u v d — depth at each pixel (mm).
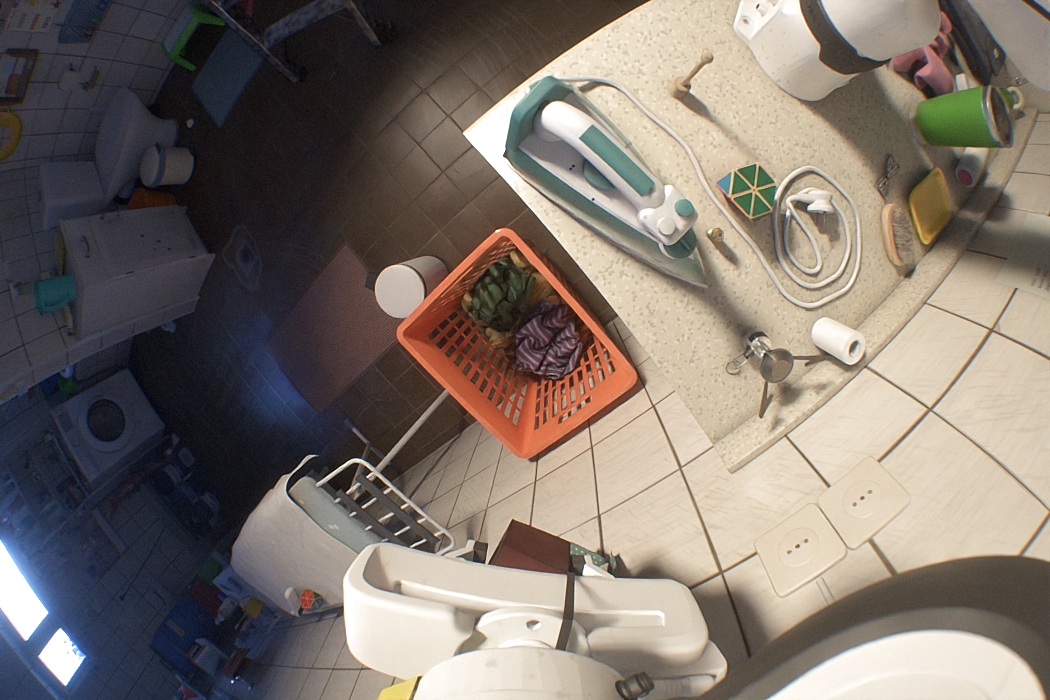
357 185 1224
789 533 292
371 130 1149
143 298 1005
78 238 604
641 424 693
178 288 1226
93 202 789
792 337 424
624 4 926
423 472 1438
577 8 948
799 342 425
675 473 519
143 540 1354
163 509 1514
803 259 388
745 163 358
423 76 1072
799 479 344
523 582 179
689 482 482
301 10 729
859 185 342
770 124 337
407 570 168
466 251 1289
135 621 895
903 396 289
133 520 1364
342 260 1322
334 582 712
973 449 169
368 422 1572
